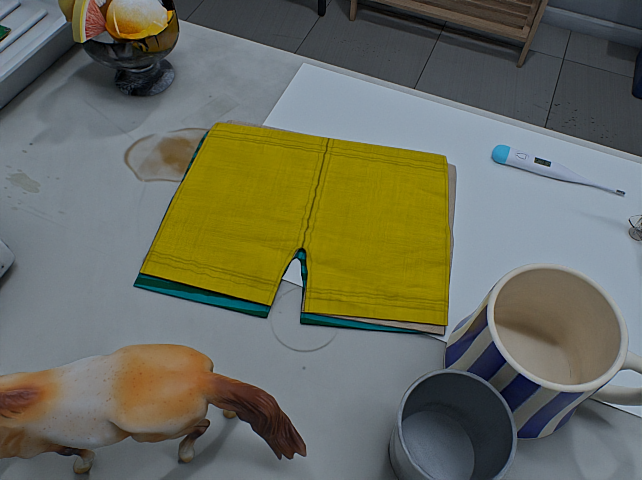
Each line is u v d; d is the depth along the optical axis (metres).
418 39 2.033
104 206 0.499
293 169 0.517
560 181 0.524
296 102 0.574
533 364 0.418
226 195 0.499
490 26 1.893
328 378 0.417
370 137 0.550
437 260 0.466
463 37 2.045
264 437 0.348
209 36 0.631
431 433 0.395
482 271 0.469
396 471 0.372
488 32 2.065
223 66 0.604
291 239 0.475
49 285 0.455
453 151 0.542
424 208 0.496
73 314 0.441
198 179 0.509
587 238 0.490
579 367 0.402
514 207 0.507
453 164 0.533
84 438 0.287
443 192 0.507
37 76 0.584
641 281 0.467
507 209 0.505
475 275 0.467
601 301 0.357
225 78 0.593
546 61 1.982
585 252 0.482
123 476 0.377
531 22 1.909
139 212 0.496
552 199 0.513
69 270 0.463
